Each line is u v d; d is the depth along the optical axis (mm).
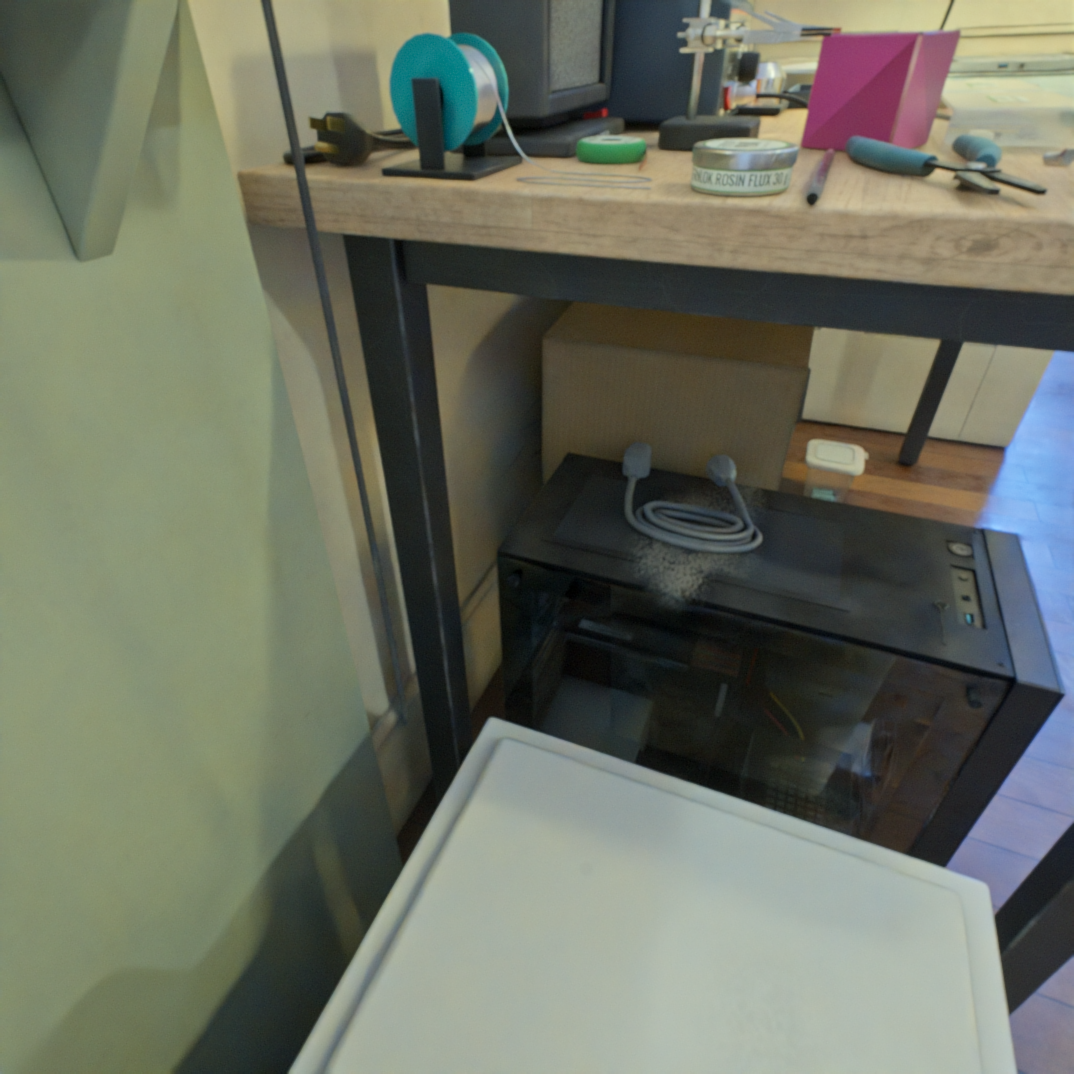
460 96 364
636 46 526
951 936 379
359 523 673
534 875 408
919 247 299
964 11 1293
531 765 469
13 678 322
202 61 343
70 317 309
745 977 363
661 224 334
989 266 294
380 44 551
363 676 749
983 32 1301
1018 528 1428
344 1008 366
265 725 508
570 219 349
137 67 250
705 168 327
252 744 498
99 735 373
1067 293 290
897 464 1647
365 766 672
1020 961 596
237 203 381
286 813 560
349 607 690
